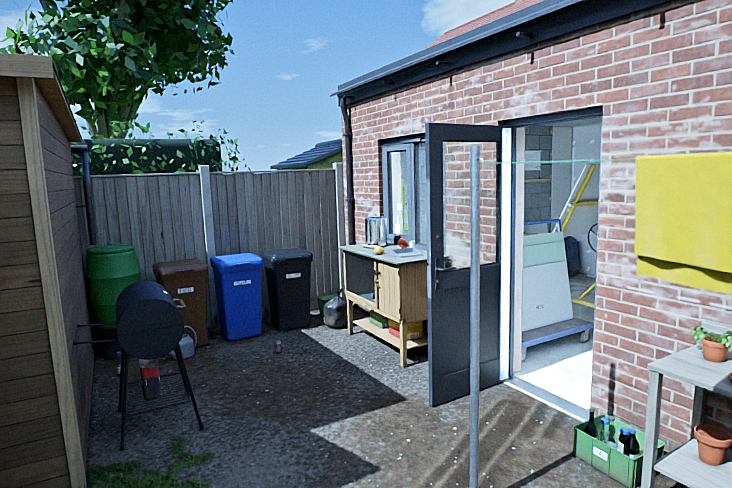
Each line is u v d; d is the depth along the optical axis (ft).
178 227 16.997
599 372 9.976
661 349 8.760
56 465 8.325
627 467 8.166
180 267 15.130
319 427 10.619
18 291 7.779
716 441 7.167
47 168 8.556
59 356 8.141
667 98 8.223
